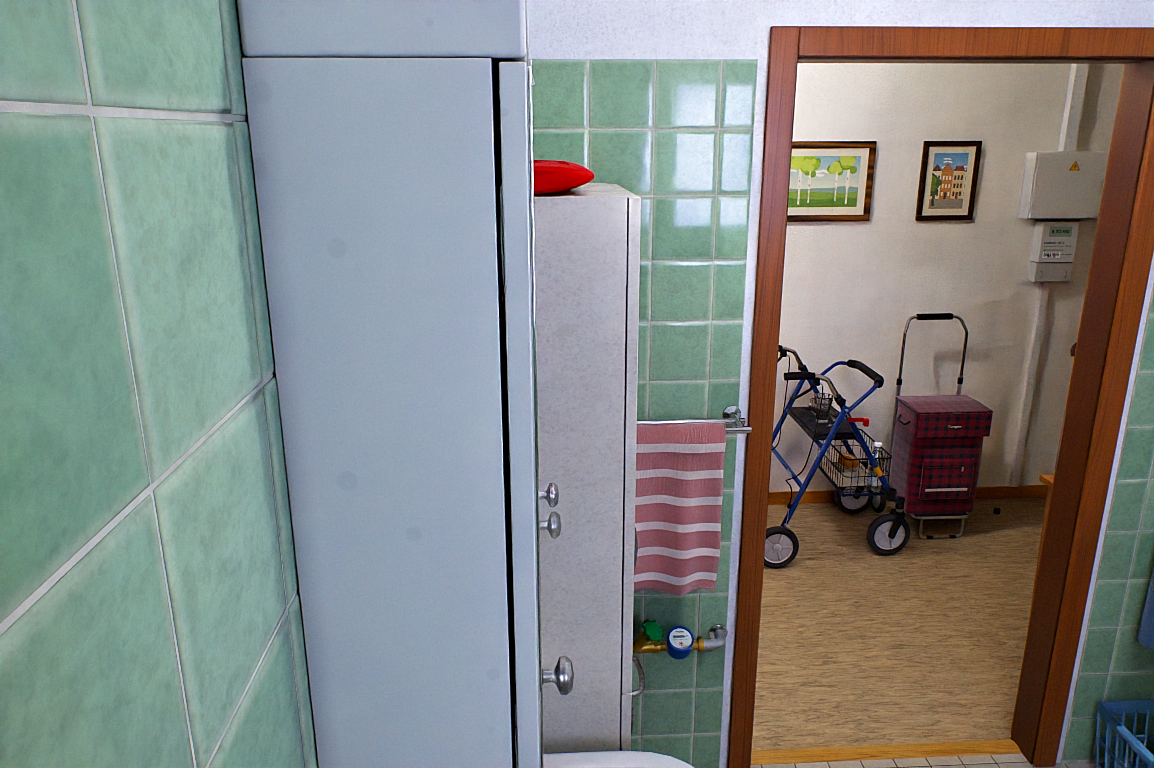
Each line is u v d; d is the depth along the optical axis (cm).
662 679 236.4
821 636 317.4
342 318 51.3
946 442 382.0
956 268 401.0
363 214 49.6
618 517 135.9
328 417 53.0
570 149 194.3
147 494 35.2
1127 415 222.1
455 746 60.5
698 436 200.7
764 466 218.7
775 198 199.3
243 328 46.5
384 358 52.1
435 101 48.1
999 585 352.7
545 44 188.3
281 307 50.9
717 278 204.8
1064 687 243.8
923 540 391.8
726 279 205.0
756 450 217.3
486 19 47.0
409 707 59.4
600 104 191.9
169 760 36.3
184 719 38.0
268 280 50.4
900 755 256.1
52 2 28.5
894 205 390.8
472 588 57.0
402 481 54.5
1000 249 399.6
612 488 134.4
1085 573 233.3
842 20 190.4
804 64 371.0
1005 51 192.7
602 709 146.1
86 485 30.0
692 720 241.0
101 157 31.8
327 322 51.3
